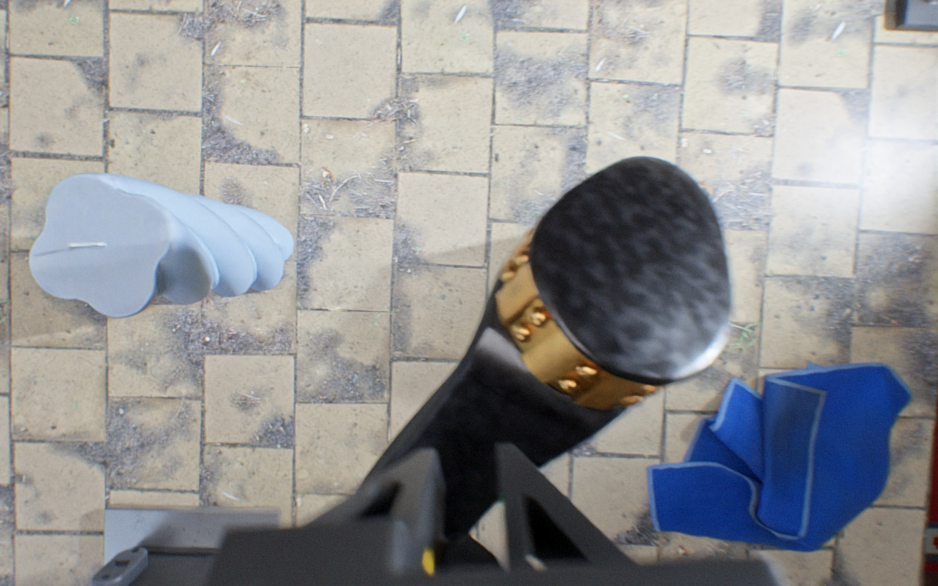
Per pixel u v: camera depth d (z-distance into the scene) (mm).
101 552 464
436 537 117
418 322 459
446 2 446
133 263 254
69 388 456
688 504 469
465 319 460
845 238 464
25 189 446
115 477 461
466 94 450
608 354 156
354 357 460
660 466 469
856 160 460
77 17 440
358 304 457
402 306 458
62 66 442
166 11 441
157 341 455
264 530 84
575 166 455
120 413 458
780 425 461
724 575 70
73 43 441
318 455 464
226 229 318
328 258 455
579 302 162
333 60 446
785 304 466
